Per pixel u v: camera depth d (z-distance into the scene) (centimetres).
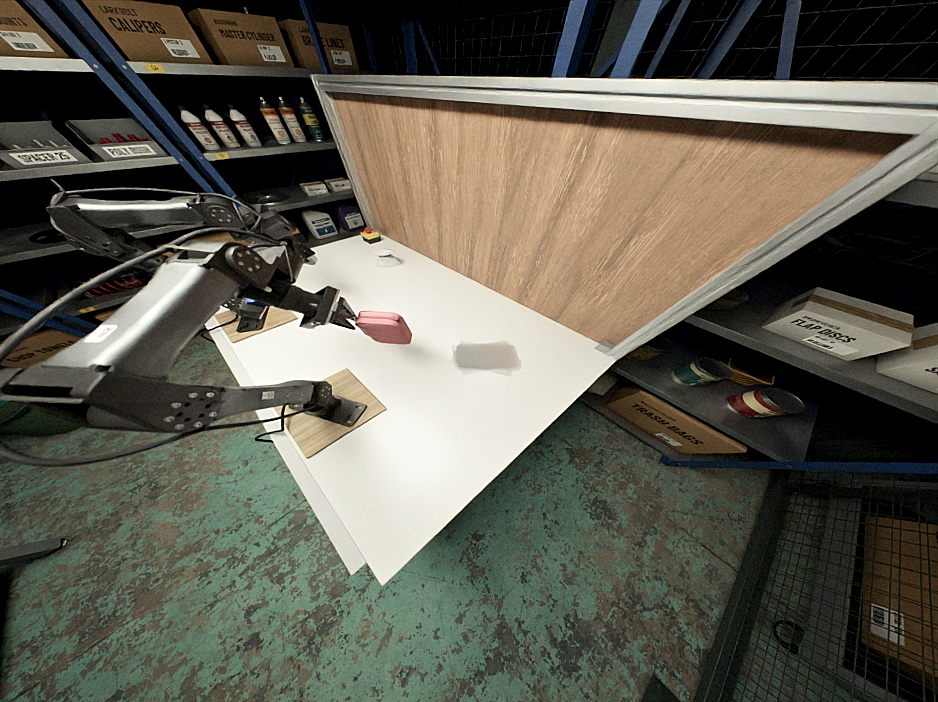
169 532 96.6
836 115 26.3
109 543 94.1
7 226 282.8
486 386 66.4
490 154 59.0
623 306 63.1
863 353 50.8
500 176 61.2
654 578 90.0
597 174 47.3
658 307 57.2
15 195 268.2
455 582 88.4
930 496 73.3
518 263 77.6
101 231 47.7
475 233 81.4
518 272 80.5
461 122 58.3
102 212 45.9
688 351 102.1
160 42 86.0
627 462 117.5
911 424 133.4
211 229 30.1
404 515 46.4
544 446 122.0
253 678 73.6
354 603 84.4
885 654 65.3
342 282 99.0
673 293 52.9
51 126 86.7
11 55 74.1
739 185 36.3
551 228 61.6
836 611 72.9
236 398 32.1
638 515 103.1
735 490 110.1
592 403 127.0
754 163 34.1
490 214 71.6
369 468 51.9
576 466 115.9
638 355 94.6
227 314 83.0
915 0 284.6
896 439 84.8
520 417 60.4
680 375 88.9
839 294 56.9
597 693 72.8
